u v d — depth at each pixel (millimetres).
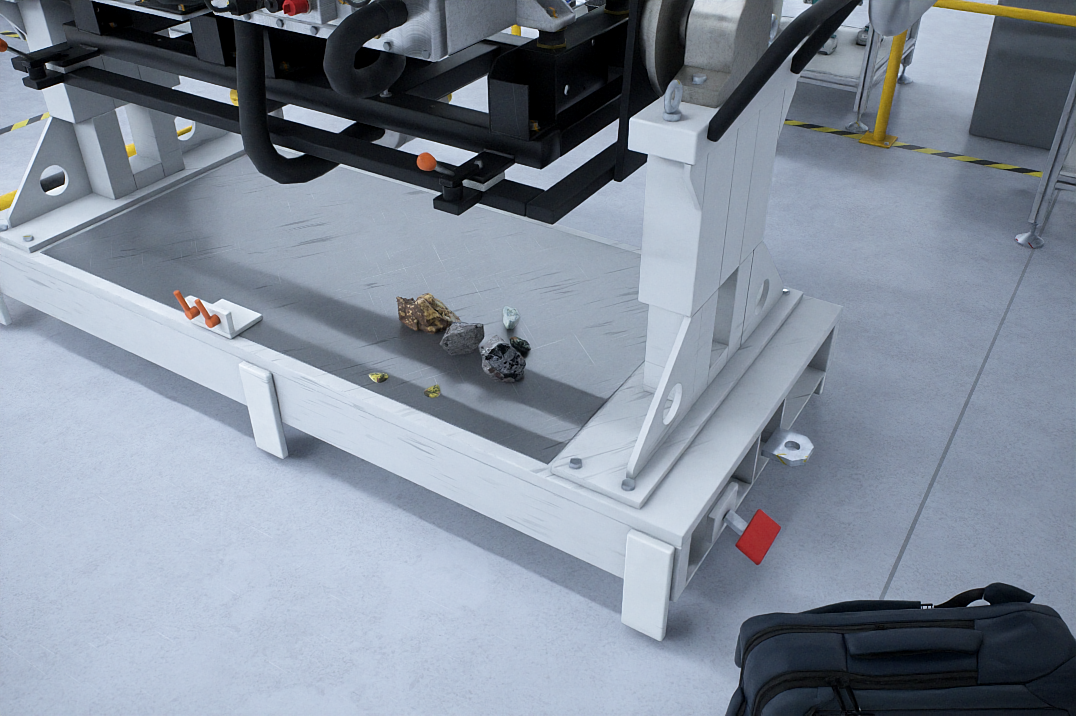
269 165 1683
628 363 1900
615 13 1677
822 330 1997
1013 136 3443
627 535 1566
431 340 1968
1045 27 3211
